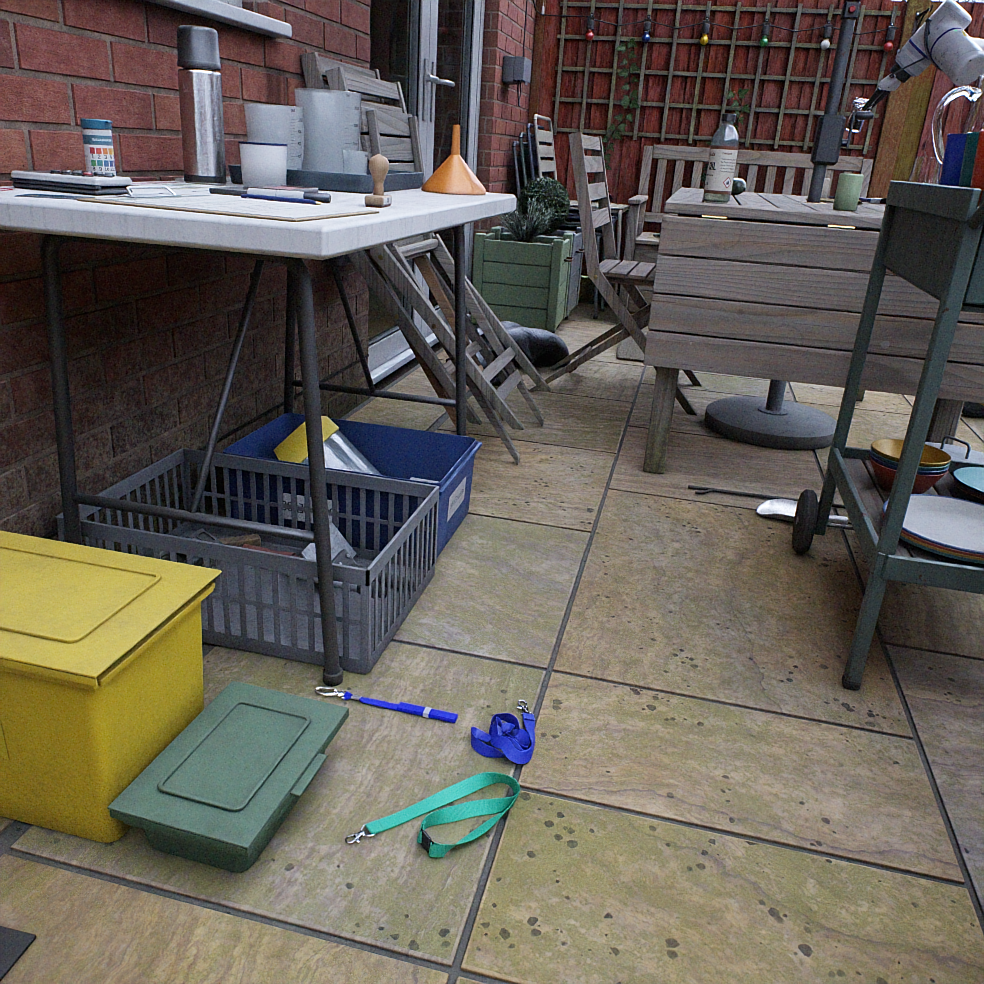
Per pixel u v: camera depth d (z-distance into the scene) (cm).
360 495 173.8
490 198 174.4
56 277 124.5
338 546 172.5
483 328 267.3
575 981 91.3
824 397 332.7
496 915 98.5
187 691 115.5
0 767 103.9
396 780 118.3
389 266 225.4
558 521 205.1
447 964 92.5
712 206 207.8
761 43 436.1
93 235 105.9
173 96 165.5
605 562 186.0
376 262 228.5
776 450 266.8
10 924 93.7
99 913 95.7
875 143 446.5
